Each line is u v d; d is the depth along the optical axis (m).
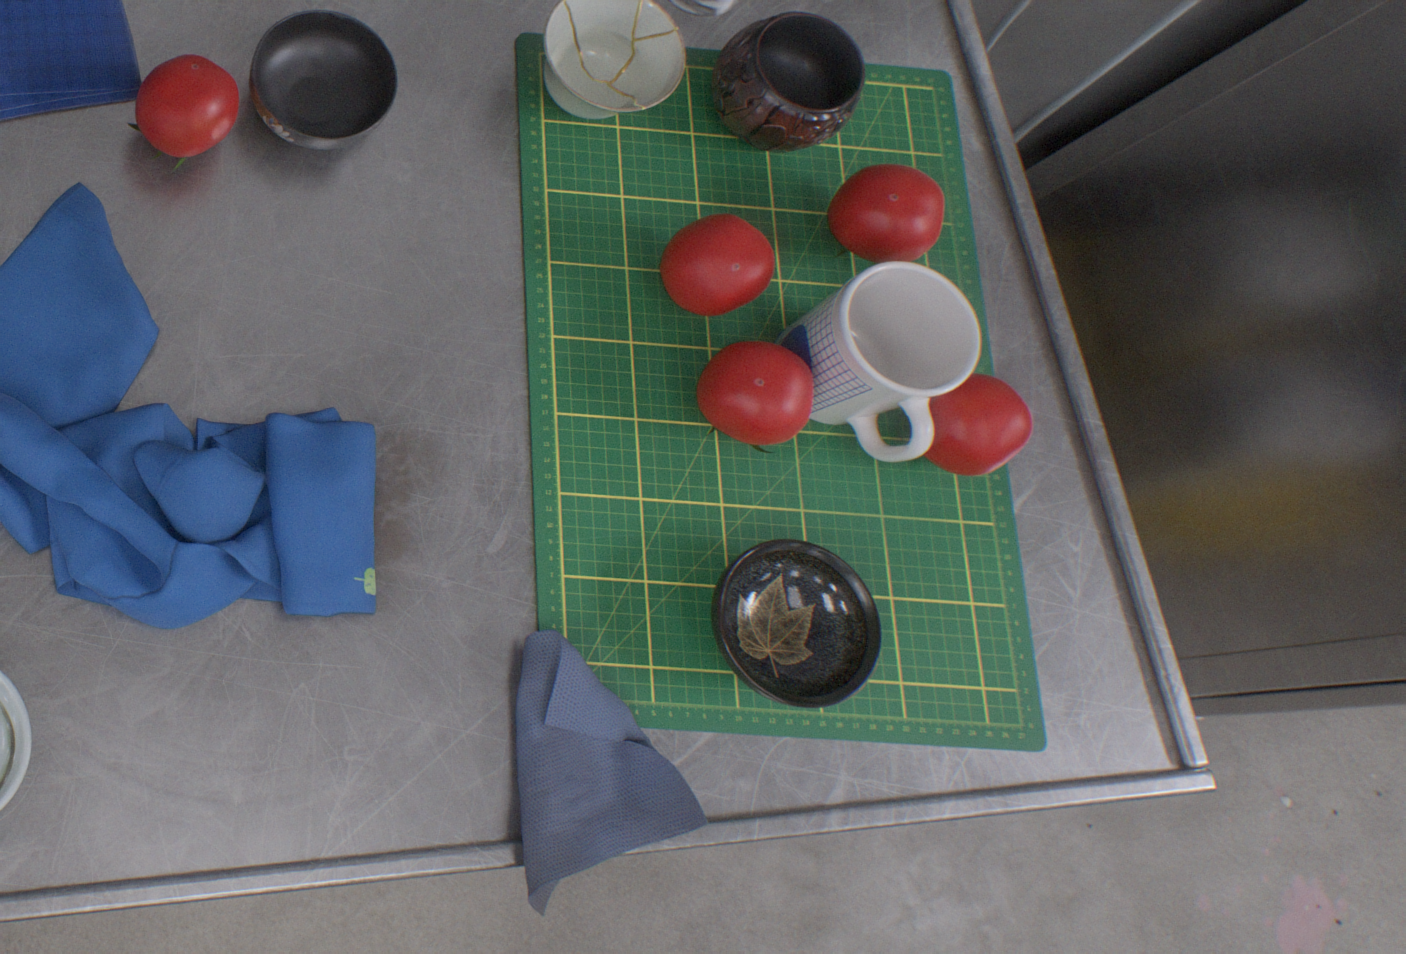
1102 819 1.706
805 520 0.836
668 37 0.873
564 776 0.766
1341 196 1.260
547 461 0.835
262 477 0.800
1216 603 1.416
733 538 0.829
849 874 1.662
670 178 0.899
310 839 0.762
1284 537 1.338
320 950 1.590
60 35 0.887
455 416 0.841
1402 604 1.231
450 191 0.886
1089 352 1.554
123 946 1.575
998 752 0.806
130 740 0.770
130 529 0.768
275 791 0.768
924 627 0.822
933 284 0.801
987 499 0.850
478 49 0.919
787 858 1.662
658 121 0.911
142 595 0.762
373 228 0.874
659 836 0.767
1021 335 0.888
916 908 1.657
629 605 0.812
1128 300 1.497
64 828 0.753
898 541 0.837
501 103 0.909
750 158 0.908
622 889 1.636
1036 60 1.496
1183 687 0.819
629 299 0.871
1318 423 1.296
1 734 0.755
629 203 0.891
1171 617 1.471
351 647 0.795
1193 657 1.446
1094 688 0.822
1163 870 1.694
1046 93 1.581
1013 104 1.602
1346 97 1.250
